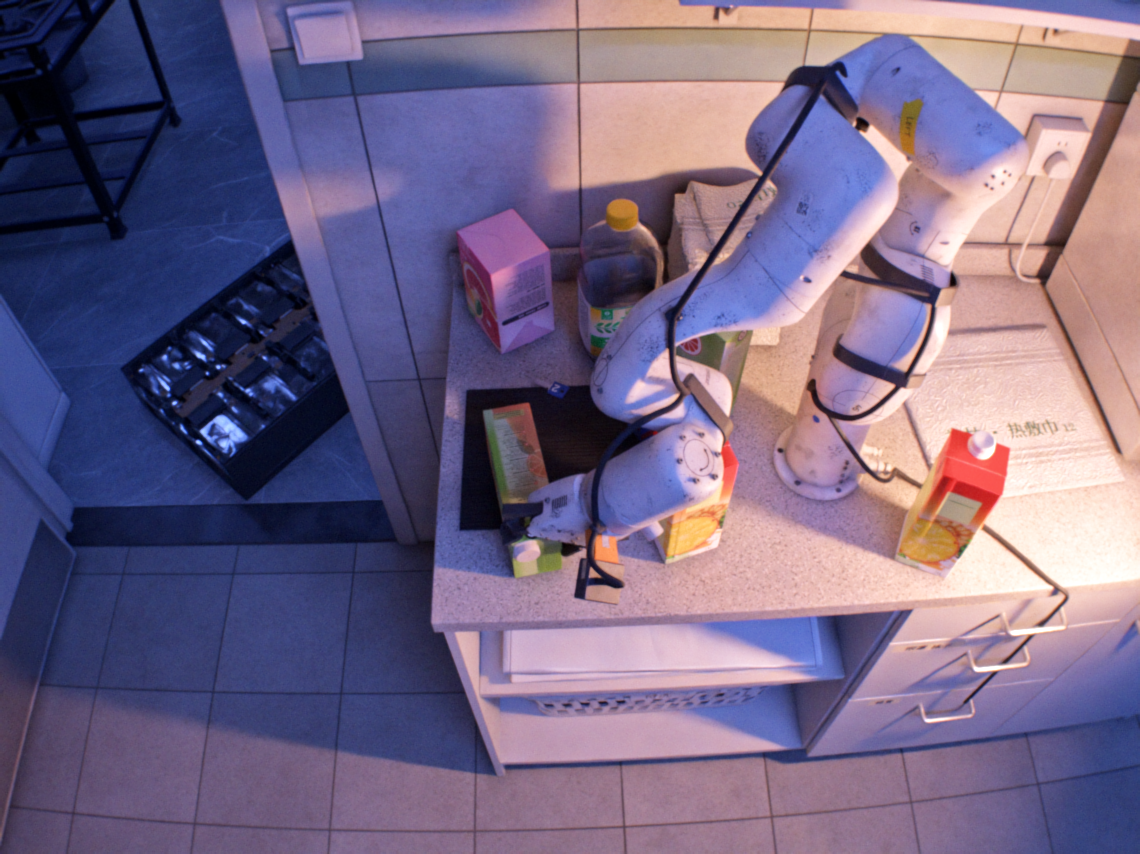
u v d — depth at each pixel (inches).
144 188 116.24
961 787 67.53
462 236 48.26
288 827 66.57
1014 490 45.34
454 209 51.09
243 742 70.75
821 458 43.59
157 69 117.15
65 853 64.14
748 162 49.00
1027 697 58.72
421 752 70.52
